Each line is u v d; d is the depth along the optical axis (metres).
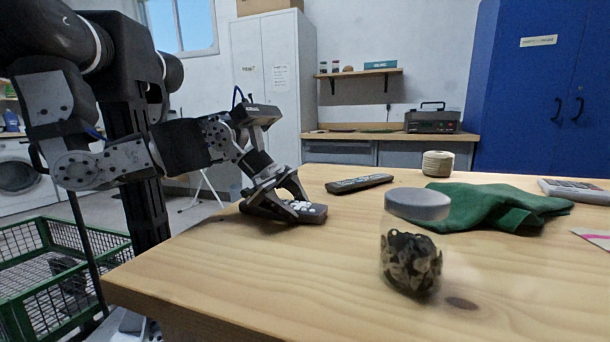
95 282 0.901
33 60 0.318
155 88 0.577
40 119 0.319
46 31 0.315
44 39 0.316
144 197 0.541
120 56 0.438
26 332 0.762
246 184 2.211
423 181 0.644
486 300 0.234
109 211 2.705
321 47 2.119
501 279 0.263
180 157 0.382
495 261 0.295
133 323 0.627
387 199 0.240
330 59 2.118
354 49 2.032
